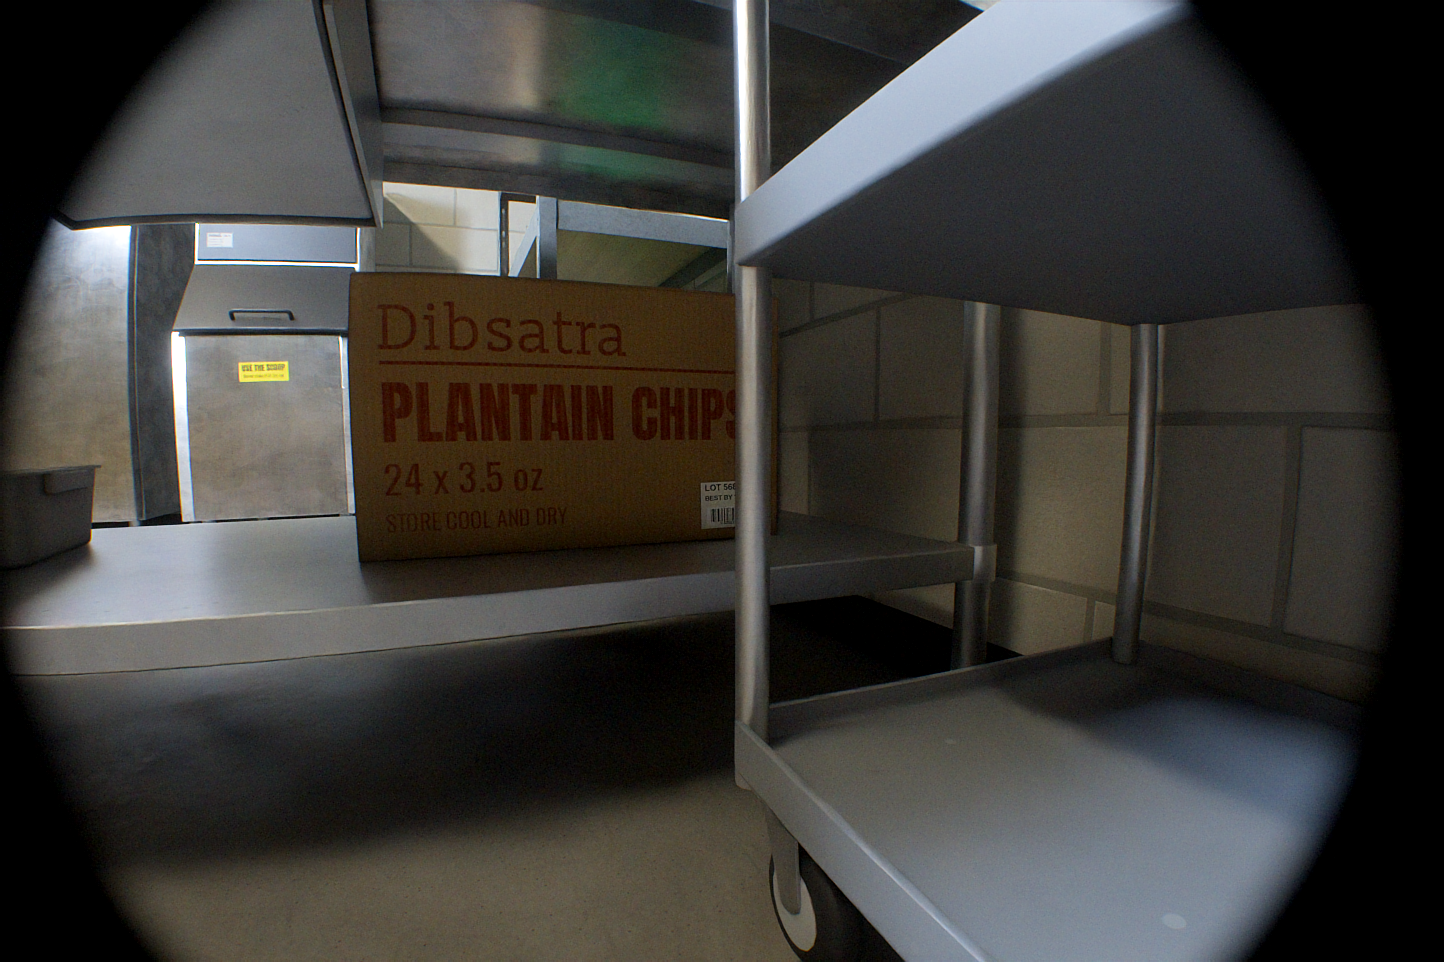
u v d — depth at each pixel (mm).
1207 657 558
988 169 244
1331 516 449
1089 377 668
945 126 222
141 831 518
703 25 672
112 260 1660
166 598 475
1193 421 565
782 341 1287
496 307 660
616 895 493
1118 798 359
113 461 1732
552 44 739
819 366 1167
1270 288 387
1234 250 317
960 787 386
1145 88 170
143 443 1834
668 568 606
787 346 1270
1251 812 324
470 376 659
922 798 376
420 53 735
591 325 698
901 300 952
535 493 697
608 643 1142
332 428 1942
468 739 766
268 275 1926
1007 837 331
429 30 689
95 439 1702
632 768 701
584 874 518
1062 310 514
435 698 890
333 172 723
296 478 1915
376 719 814
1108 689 529
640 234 1310
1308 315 454
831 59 738
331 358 1918
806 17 680
